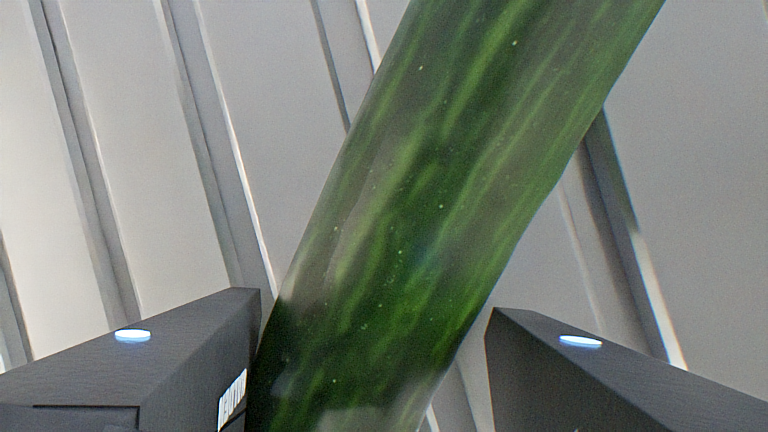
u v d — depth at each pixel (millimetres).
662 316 138
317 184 159
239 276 174
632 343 150
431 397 131
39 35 186
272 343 134
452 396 163
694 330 136
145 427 64
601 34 110
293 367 128
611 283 150
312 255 129
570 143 118
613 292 150
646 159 136
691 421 65
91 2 176
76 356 81
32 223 188
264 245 165
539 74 110
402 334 123
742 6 130
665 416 66
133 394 65
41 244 187
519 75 110
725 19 131
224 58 165
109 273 188
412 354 124
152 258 175
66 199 183
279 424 129
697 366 136
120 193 177
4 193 190
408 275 120
